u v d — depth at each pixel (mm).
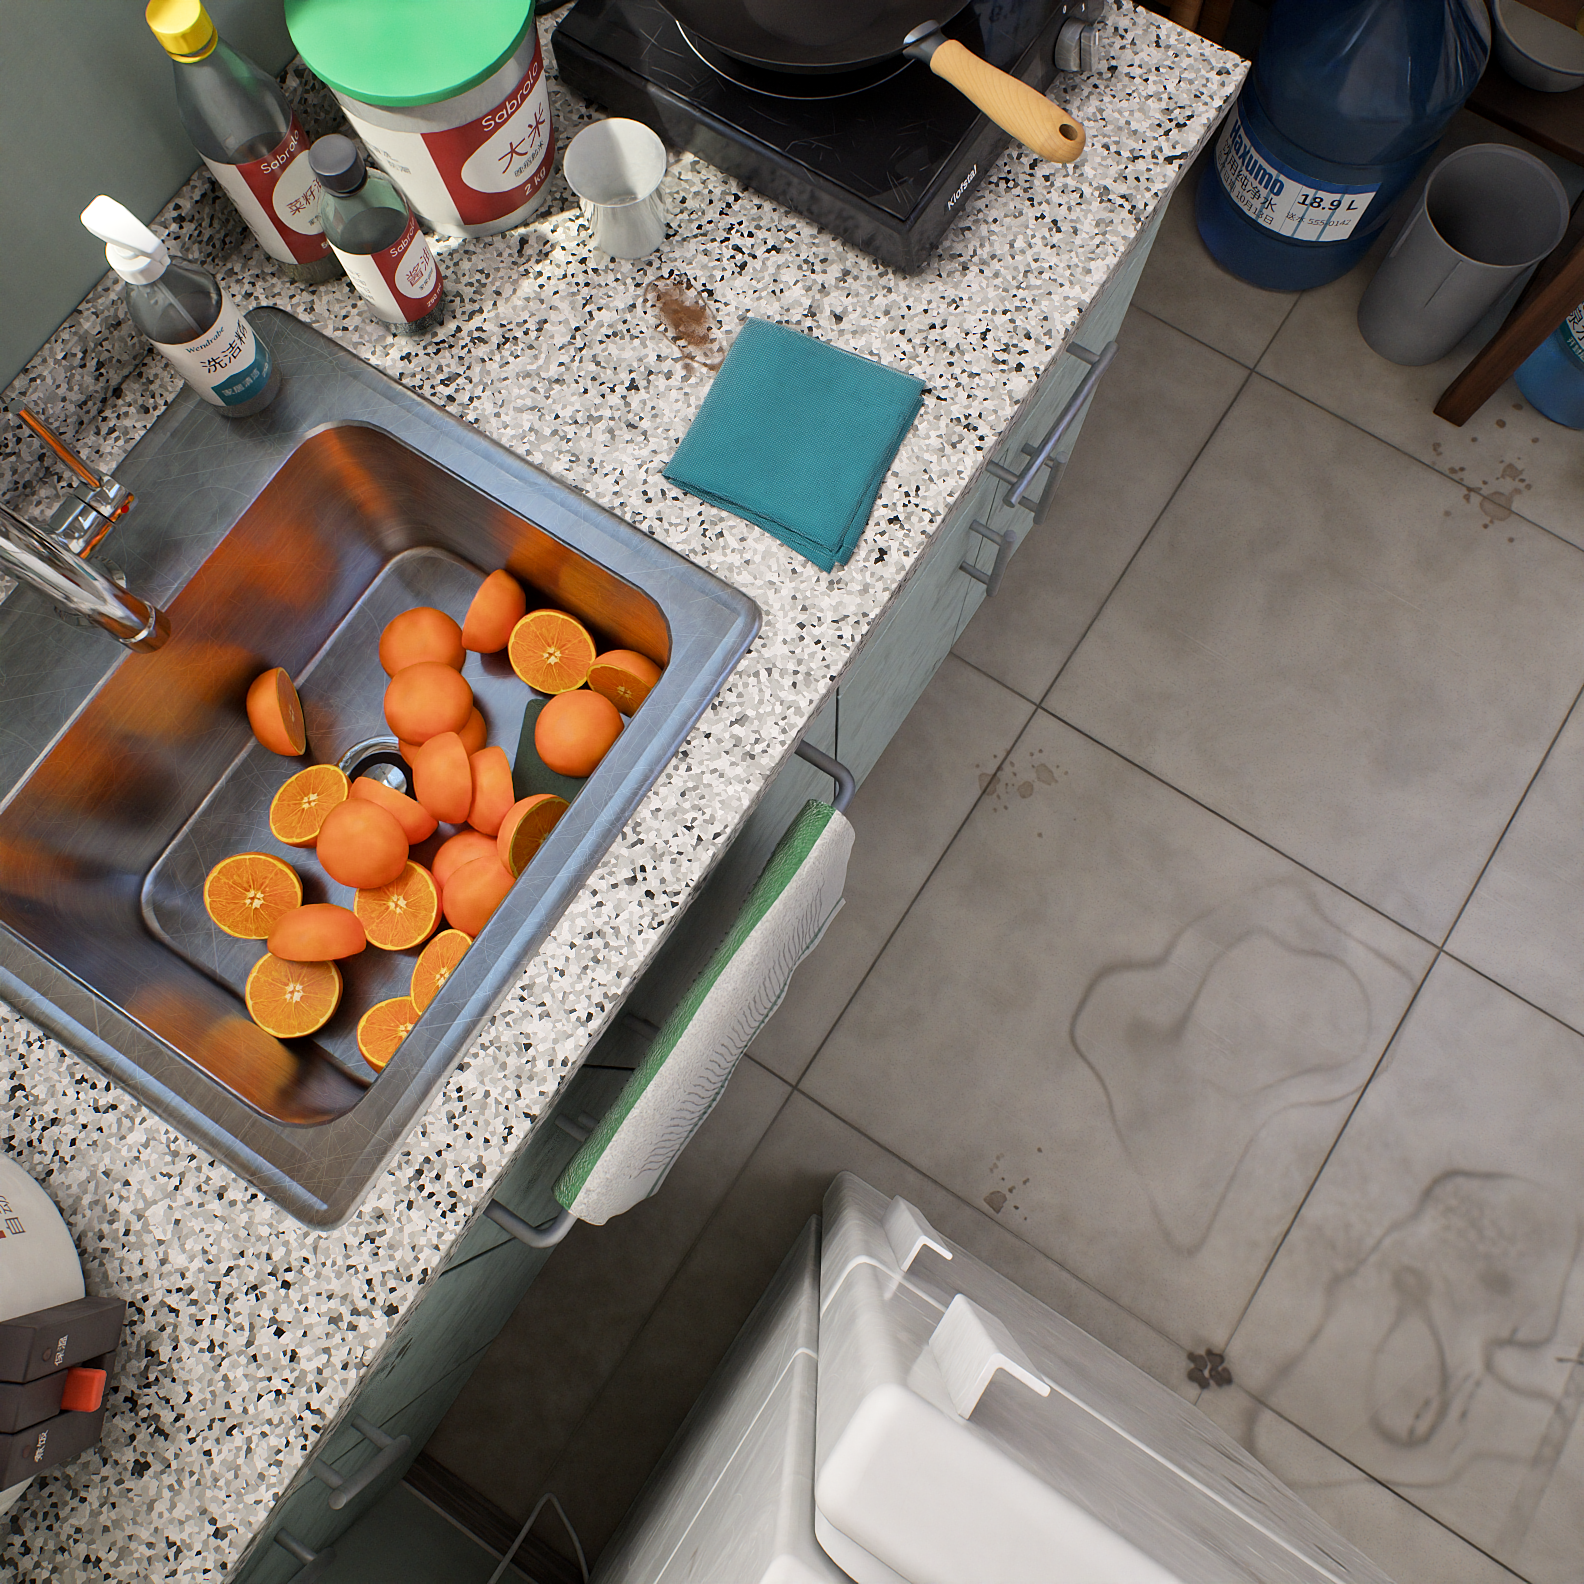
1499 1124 1577
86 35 777
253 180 834
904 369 920
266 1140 801
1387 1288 1536
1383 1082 1591
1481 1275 1538
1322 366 1820
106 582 608
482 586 1004
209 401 895
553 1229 840
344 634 1072
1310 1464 1494
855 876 1664
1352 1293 1536
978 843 1671
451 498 956
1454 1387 1510
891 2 915
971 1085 1600
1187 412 1808
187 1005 910
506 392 921
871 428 903
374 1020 965
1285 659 1721
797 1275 1133
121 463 910
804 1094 1602
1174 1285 1542
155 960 962
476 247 949
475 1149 800
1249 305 1845
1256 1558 594
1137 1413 913
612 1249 1563
